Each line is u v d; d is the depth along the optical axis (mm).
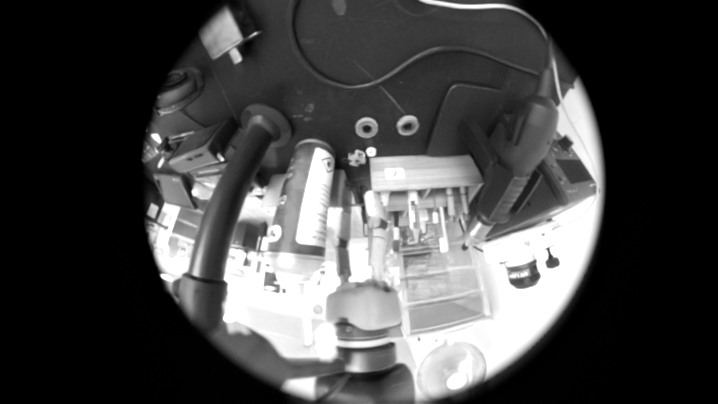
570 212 199
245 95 141
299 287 129
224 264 89
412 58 123
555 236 146
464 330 359
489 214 127
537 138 77
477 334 457
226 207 104
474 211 266
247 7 63
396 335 1270
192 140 141
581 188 91
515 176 104
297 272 127
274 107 162
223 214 100
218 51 72
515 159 98
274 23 84
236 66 108
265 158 244
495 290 432
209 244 81
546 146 76
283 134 192
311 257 136
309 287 2508
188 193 268
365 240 4692
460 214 292
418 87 155
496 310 395
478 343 426
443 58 124
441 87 154
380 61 130
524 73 119
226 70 108
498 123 188
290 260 123
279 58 115
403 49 119
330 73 138
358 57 126
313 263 139
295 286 127
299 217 148
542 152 80
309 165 188
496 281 438
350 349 59
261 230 3043
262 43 97
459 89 144
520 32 80
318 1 76
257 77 126
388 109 181
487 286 484
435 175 234
